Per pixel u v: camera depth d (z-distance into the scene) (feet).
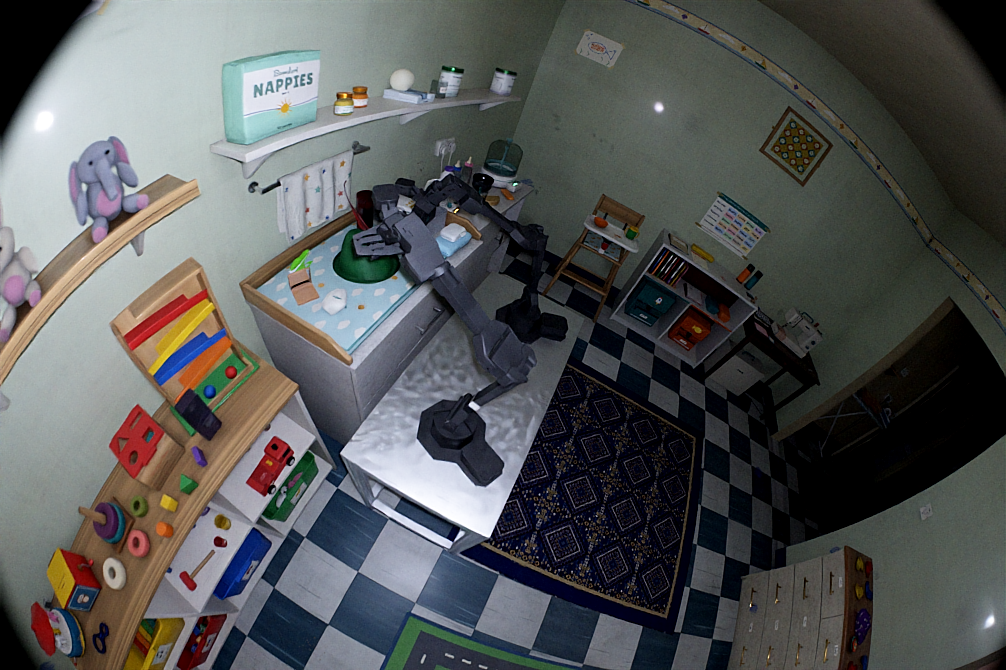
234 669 2.420
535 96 6.548
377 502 4.395
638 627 4.687
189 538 2.413
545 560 5.055
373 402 3.853
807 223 5.963
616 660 4.244
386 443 2.949
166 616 1.433
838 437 9.740
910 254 4.562
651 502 6.284
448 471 2.991
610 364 8.238
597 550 5.395
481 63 4.139
